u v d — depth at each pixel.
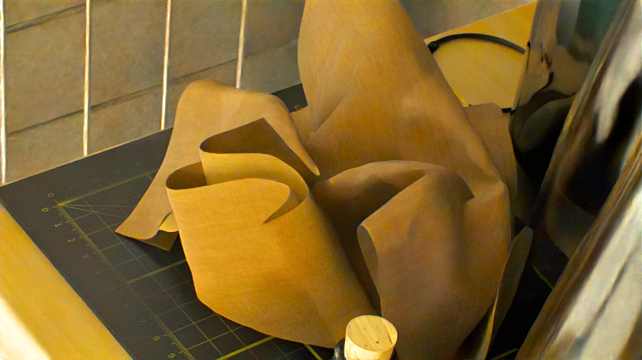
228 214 0.626
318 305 0.628
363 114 0.691
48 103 1.080
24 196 0.735
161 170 0.742
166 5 1.092
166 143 0.771
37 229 0.722
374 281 0.640
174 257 0.719
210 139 0.636
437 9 1.162
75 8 1.017
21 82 1.057
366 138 0.691
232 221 0.627
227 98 0.722
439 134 0.688
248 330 0.694
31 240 0.720
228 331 0.693
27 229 0.721
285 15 1.161
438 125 0.687
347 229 0.676
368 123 0.690
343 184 0.664
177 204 0.629
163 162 0.746
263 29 1.156
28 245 0.718
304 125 0.788
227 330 0.693
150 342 0.683
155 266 0.714
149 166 0.758
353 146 0.692
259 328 0.668
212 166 0.628
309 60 0.753
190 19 1.111
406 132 0.690
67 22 1.051
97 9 1.060
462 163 0.687
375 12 0.717
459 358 0.679
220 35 1.135
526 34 0.867
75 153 1.119
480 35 0.858
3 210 0.731
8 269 0.707
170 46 1.060
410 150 0.692
